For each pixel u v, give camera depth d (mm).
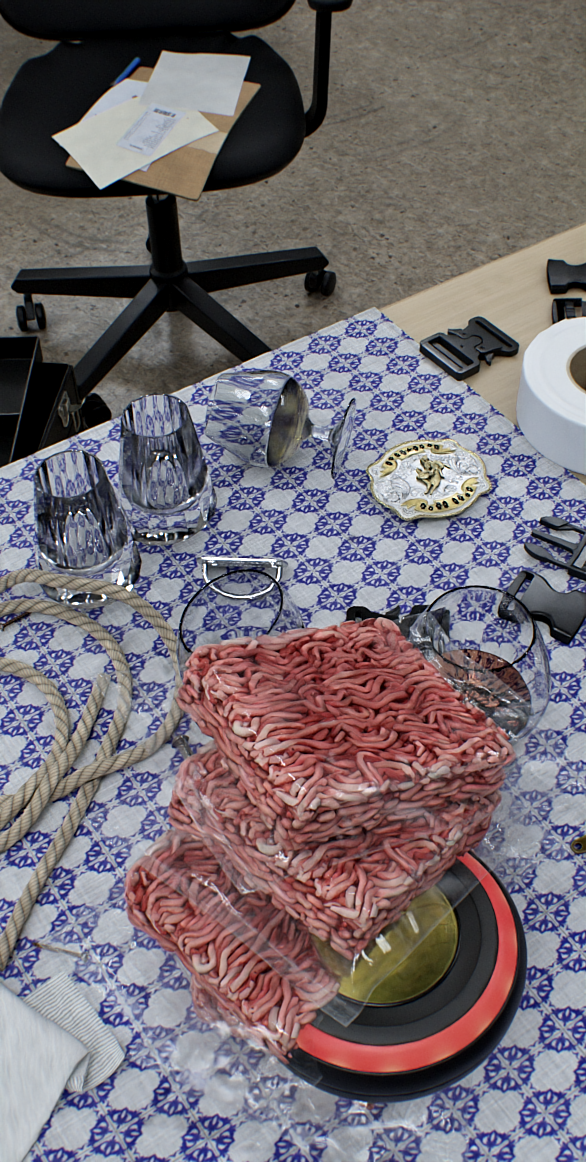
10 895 810
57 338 2408
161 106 1929
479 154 2834
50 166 1875
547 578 984
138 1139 708
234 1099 723
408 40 3213
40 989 766
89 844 835
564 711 901
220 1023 744
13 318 2452
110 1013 758
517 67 3112
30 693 917
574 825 840
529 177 2769
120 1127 713
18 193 2750
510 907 668
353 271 2539
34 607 954
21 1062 726
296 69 3112
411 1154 701
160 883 665
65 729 884
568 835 835
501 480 1056
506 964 641
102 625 958
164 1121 715
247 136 1908
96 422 2214
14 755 881
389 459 1057
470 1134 708
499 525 1022
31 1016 739
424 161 2815
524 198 2713
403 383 1139
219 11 2121
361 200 2711
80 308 2469
